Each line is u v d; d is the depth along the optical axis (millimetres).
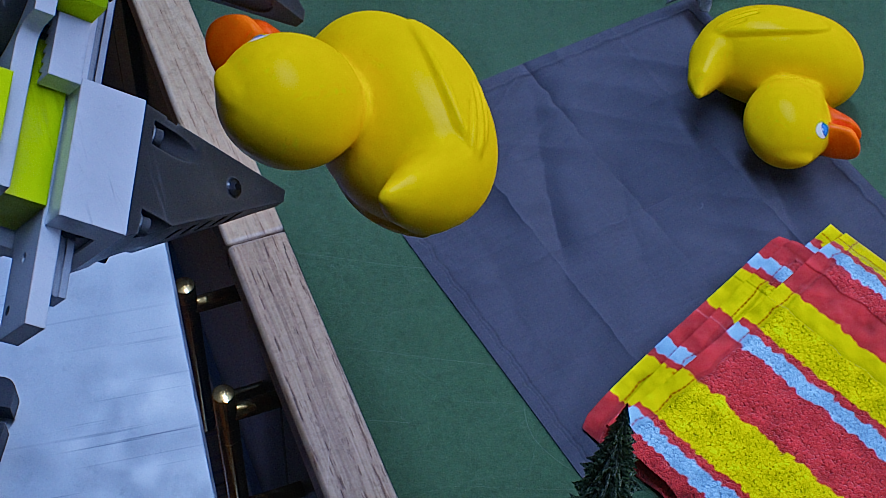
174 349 737
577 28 876
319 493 700
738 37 797
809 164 818
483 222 786
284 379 725
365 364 732
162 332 743
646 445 687
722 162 816
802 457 689
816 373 717
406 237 778
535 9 884
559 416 716
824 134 781
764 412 703
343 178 517
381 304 753
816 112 777
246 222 782
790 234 788
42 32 450
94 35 453
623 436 587
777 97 779
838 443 694
